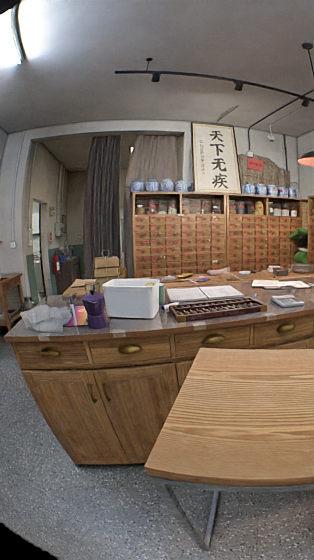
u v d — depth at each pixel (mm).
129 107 2775
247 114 3327
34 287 3377
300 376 602
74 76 1653
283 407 478
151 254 3287
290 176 4345
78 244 5946
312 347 1278
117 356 942
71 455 863
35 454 858
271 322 1181
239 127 3856
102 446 934
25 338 756
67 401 854
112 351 932
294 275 2674
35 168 3142
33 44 771
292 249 4060
